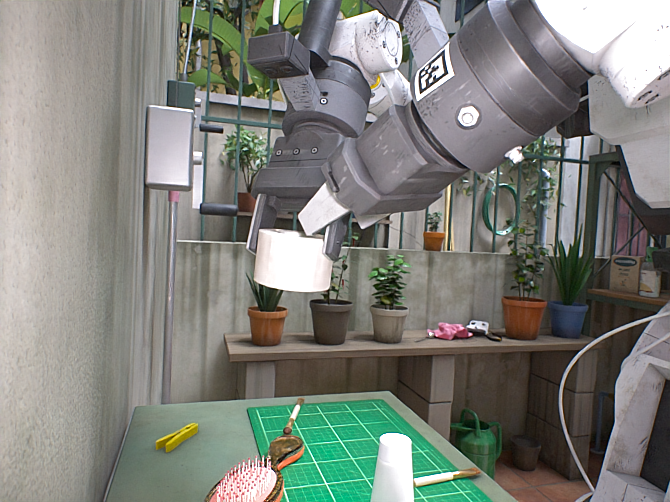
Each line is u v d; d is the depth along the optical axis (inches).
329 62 18.93
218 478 21.27
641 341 25.72
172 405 29.52
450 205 86.96
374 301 78.06
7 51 8.97
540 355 85.14
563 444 78.77
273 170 18.53
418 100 11.72
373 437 26.11
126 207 25.54
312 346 64.92
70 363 14.72
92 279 17.50
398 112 12.46
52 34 11.64
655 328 25.83
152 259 43.61
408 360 76.03
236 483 19.80
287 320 73.77
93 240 17.41
